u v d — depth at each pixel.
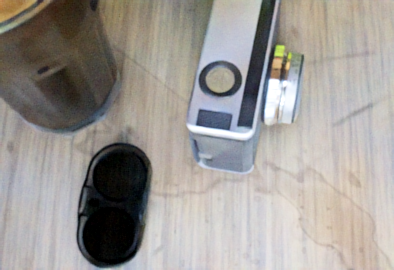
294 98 0.330
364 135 0.372
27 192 0.346
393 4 0.407
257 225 0.349
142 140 0.362
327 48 0.391
